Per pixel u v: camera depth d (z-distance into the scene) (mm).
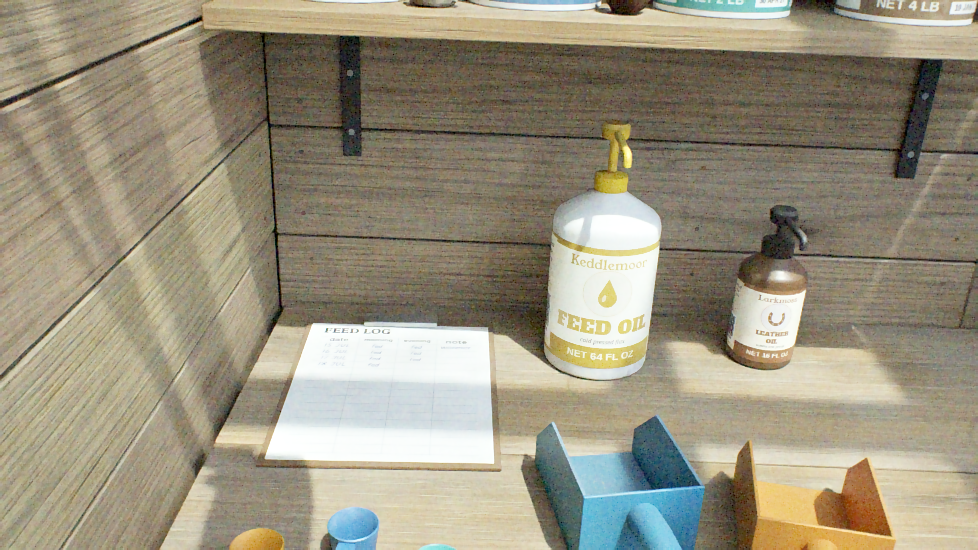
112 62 615
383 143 1055
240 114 930
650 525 658
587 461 836
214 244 858
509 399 939
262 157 1026
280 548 671
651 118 1037
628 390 965
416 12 766
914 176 1061
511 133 1048
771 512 777
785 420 921
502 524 754
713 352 1053
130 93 646
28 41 502
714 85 1020
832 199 1075
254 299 1018
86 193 581
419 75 1020
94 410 606
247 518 749
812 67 1010
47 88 529
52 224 538
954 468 853
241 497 774
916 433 907
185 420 796
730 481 822
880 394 977
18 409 507
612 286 930
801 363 1036
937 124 1034
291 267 1124
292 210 1092
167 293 737
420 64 1015
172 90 730
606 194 935
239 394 929
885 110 1029
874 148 1050
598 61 1011
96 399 609
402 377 963
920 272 1113
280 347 1025
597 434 884
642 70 1014
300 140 1055
